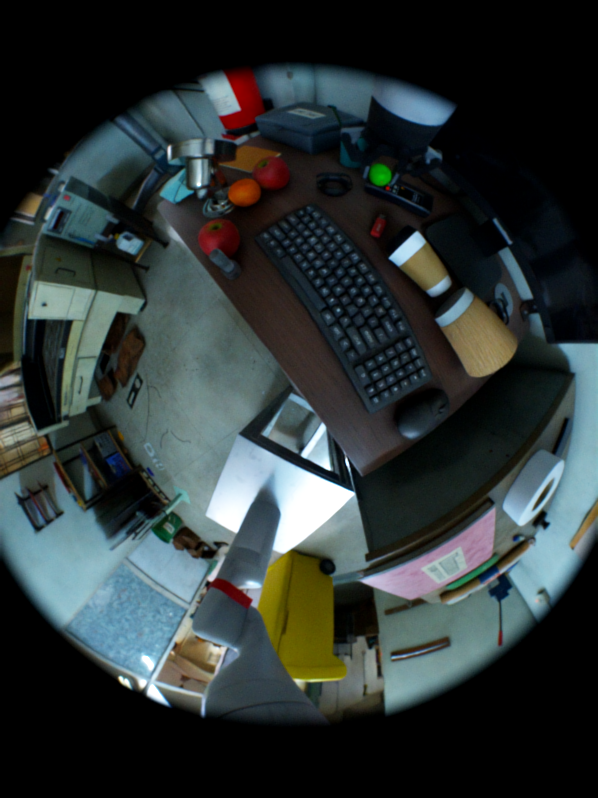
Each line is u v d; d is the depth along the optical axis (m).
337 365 0.253
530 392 0.172
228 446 1.201
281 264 0.217
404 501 0.279
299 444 1.114
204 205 0.205
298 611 0.781
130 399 1.292
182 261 0.935
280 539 0.422
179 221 0.220
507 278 0.148
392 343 0.217
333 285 0.211
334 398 0.264
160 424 1.277
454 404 0.235
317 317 0.229
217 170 0.117
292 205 0.196
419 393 0.242
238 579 0.182
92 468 0.983
